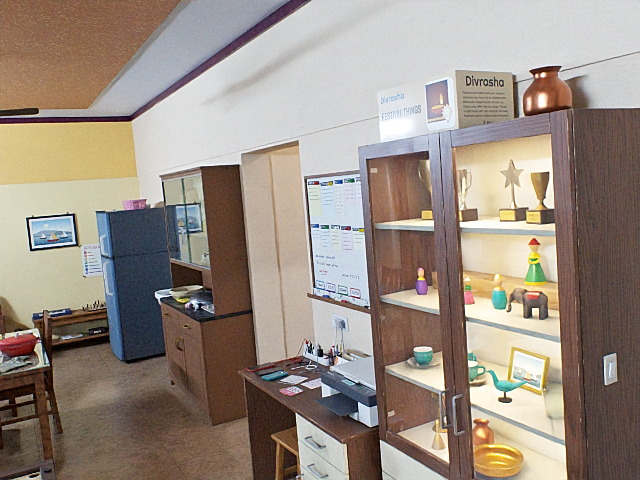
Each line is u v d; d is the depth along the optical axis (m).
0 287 7.111
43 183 7.302
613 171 1.585
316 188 3.502
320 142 3.424
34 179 7.239
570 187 1.506
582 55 1.862
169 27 3.846
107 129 7.635
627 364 1.645
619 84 1.778
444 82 1.970
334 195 3.327
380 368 2.389
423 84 2.057
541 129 1.564
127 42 4.084
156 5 3.350
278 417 3.582
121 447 4.301
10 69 4.594
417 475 2.244
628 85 1.754
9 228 7.136
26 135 7.180
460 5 2.303
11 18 3.373
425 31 2.499
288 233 4.818
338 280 3.395
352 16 2.968
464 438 1.979
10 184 7.125
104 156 7.628
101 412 5.052
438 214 1.968
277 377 3.257
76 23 3.563
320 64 3.299
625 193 1.613
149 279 6.548
